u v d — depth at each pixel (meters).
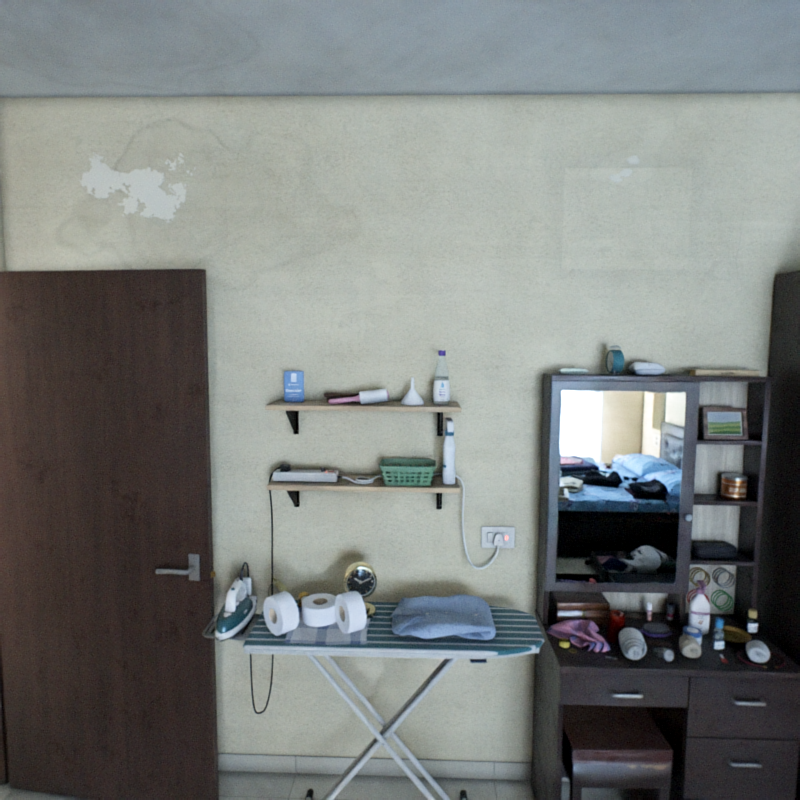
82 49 1.863
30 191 2.272
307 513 2.359
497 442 2.306
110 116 2.235
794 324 2.080
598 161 2.192
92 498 2.176
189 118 2.226
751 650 1.960
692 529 2.284
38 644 2.273
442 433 2.308
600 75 2.017
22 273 2.134
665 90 2.133
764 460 2.135
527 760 2.429
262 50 1.860
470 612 2.097
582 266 2.231
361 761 2.114
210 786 2.212
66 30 1.748
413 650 1.912
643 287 2.231
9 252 2.297
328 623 2.072
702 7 1.604
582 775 1.983
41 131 2.249
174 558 2.146
